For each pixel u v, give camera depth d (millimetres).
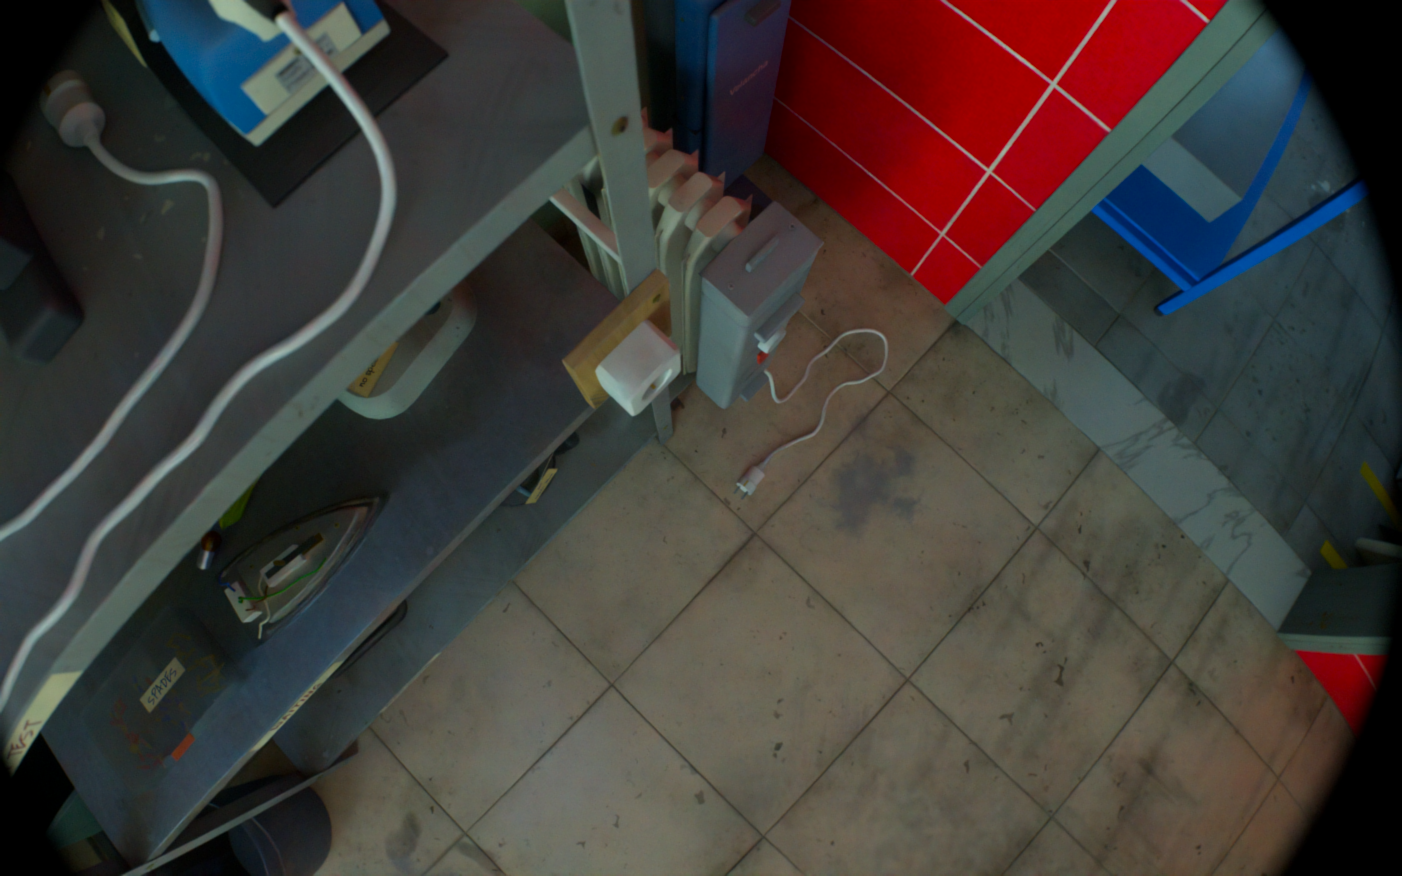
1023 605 1225
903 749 1183
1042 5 694
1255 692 1181
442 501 714
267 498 718
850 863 1148
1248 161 1118
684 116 904
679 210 744
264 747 1202
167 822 653
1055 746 1177
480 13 362
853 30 948
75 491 315
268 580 672
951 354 1316
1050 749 1176
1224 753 1162
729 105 894
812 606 1232
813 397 1304
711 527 1262
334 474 722
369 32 330
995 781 1168
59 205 348
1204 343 1313
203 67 279
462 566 1117
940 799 1165
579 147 355
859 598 1234
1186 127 1131
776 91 1206
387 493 710
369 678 1086
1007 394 1299
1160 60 634
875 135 1100
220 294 333
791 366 1317
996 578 1235
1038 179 906
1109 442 1278
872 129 1094
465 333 740
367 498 702
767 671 1213
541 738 1197
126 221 343
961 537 1251
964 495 1265
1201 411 1287
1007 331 1323
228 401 319
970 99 888
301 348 326
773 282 733
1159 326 1321
